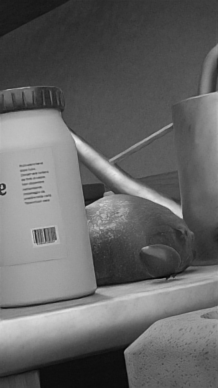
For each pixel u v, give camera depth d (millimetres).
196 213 749
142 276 672
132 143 1186
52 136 584
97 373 1009
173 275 635
